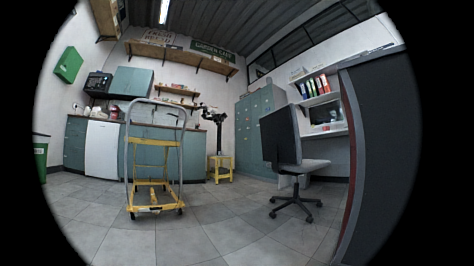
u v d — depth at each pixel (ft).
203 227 2.060
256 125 7.339
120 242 0.867
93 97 4.156
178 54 6.988
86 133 2.906
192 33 8.506
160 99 6.615
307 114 5.796
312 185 4.291
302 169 2.055
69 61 1.475
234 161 9.129
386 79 0.470
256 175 6.778
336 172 3.900
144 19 5.612
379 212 0.370
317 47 4.861
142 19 5.500
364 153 0.732
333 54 4.044
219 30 8.209
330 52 4.180
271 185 5.280
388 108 0.492
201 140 6.029
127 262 0.568
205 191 4.590
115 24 3.123
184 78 8.012
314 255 0.837
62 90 1.680
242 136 8.530
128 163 3.968
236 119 9.469
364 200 0.589
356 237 0.464
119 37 5.138
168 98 7.231
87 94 3.737
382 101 0.556
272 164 2.740
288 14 5.870
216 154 6.684
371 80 0.651
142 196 3.033
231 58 10.763
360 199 0.634
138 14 4.990
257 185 5.470
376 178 0.542
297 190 2.680
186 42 8.457
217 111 9.047
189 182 5.497
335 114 3.746
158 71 7.008
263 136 3.275
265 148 3.178
